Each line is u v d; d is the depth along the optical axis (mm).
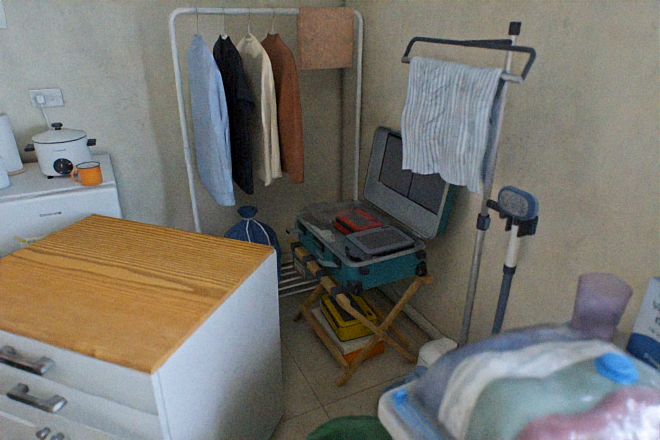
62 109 2082
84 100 2108
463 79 1196
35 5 1897
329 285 1866
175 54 1917
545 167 1521
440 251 2118
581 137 1386
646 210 1254
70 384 1134
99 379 1082
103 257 1443
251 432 1579
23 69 1961
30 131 2059
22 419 1303
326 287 1884
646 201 1250
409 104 1413
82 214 1810
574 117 1394
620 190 1308
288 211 2829
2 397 1279
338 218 2157
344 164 2828
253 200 2692
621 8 1216
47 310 1188
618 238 1340
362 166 2629
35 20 1916
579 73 1354
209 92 1800
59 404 1152
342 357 2018
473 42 1189
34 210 1728
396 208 2174
